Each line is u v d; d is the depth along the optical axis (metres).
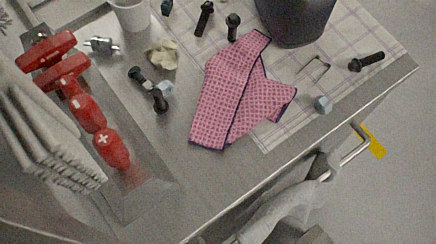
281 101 0.713
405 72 0.764
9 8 0.807
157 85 0.722
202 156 0.709
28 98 0.295
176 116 0.733
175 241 0.661
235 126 0.714
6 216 0.205
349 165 1.592
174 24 0.796
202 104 0.724
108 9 0.807
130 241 0.661
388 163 1.596
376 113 1.665
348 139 1.628
